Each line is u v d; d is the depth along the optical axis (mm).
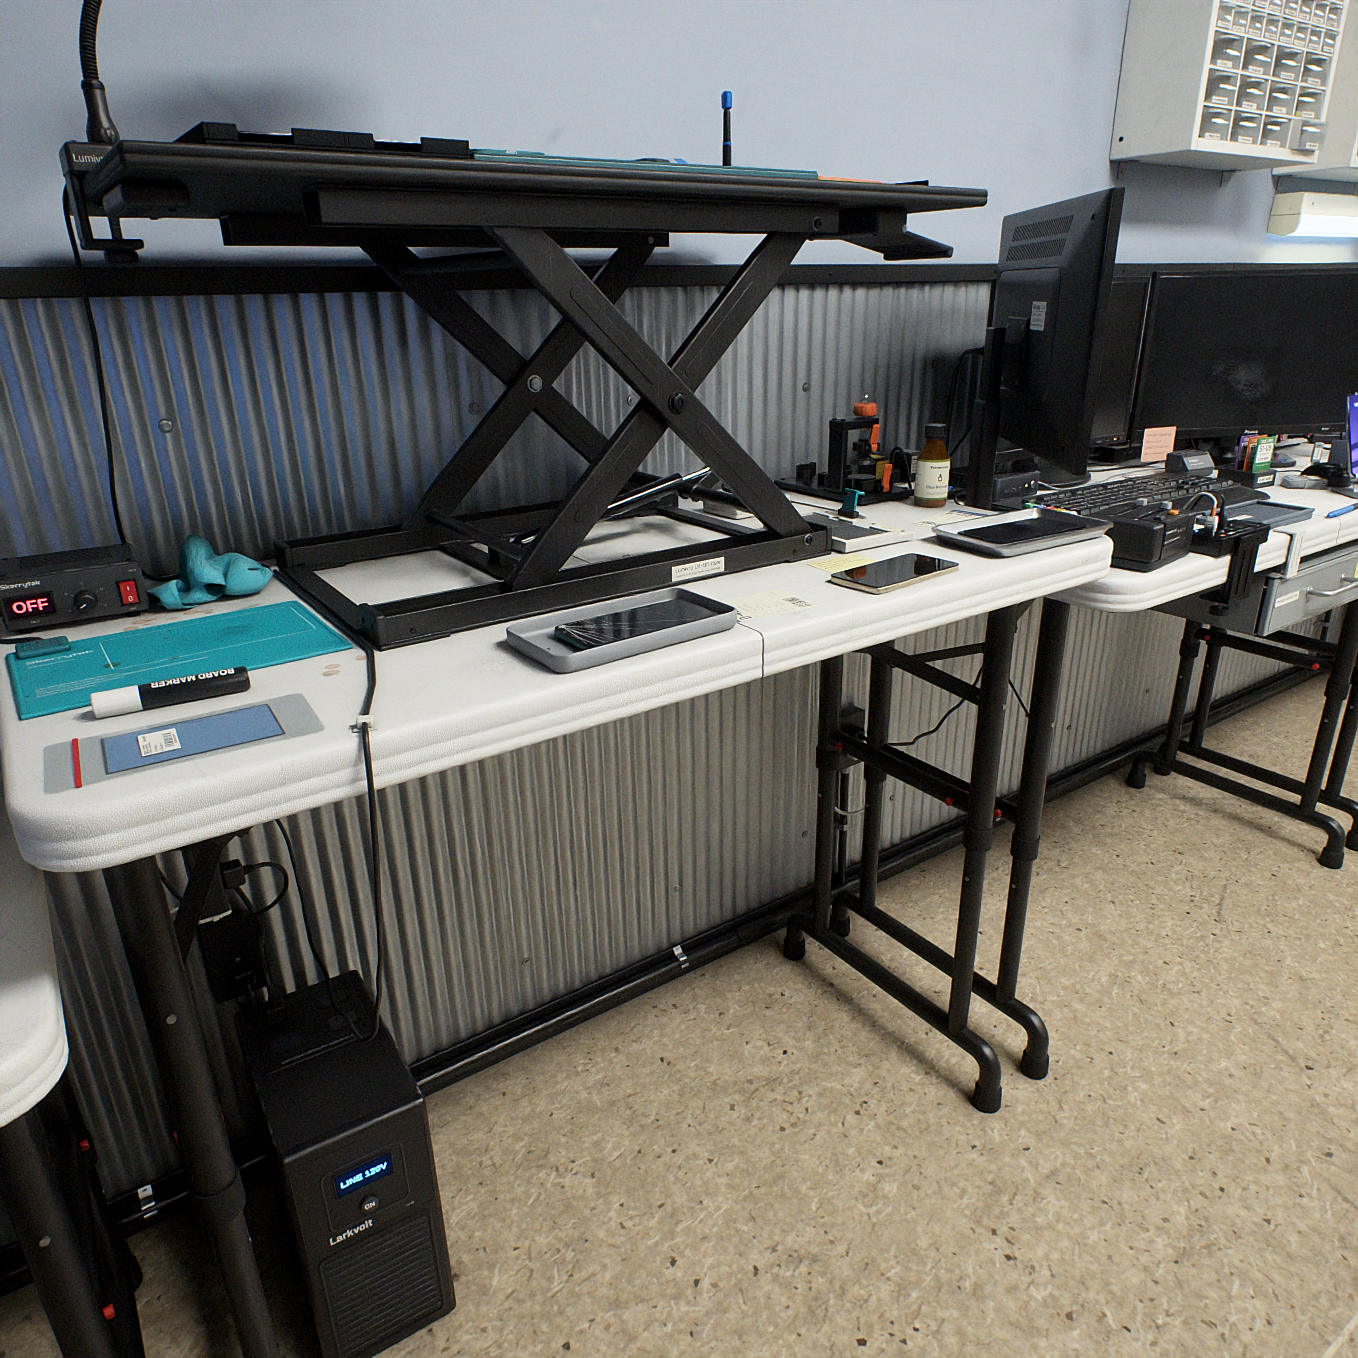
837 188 976
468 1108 1593
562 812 1614
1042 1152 1489
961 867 2223
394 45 1156
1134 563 1288
